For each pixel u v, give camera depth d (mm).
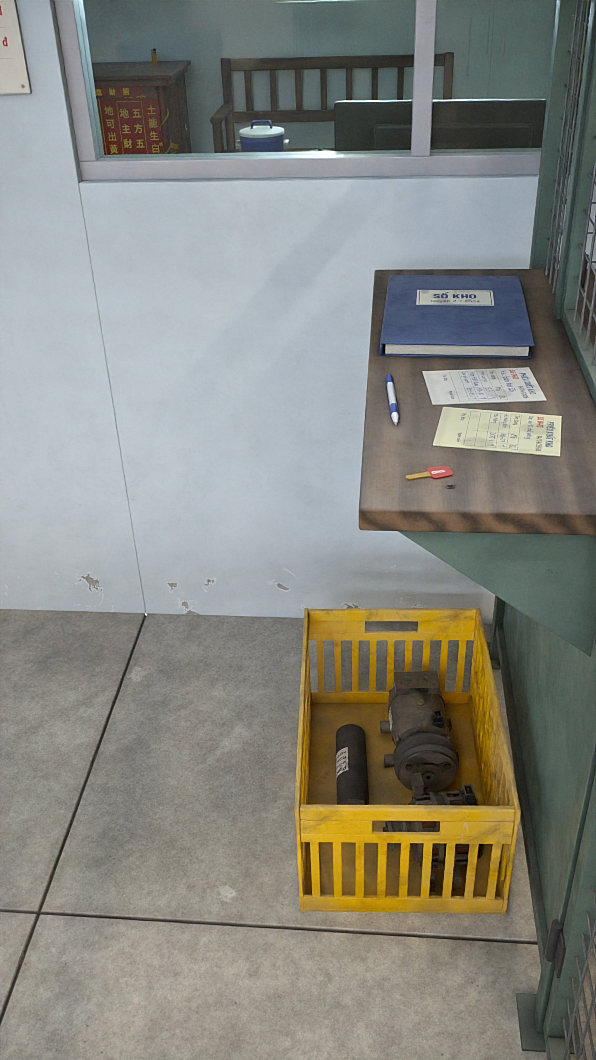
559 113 1521
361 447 2051
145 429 2074
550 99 1512
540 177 1593
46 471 2158
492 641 2144
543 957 1438
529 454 1094
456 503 1009
